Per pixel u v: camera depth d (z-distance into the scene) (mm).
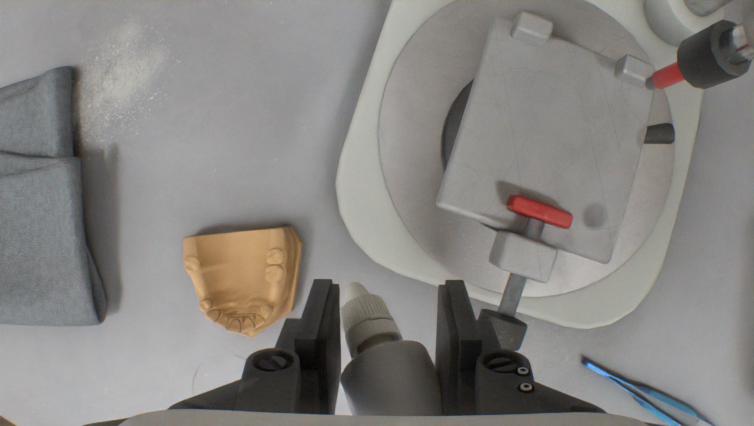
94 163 335
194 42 333
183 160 333
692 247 325
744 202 324
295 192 332
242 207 333
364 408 146
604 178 244
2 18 337
